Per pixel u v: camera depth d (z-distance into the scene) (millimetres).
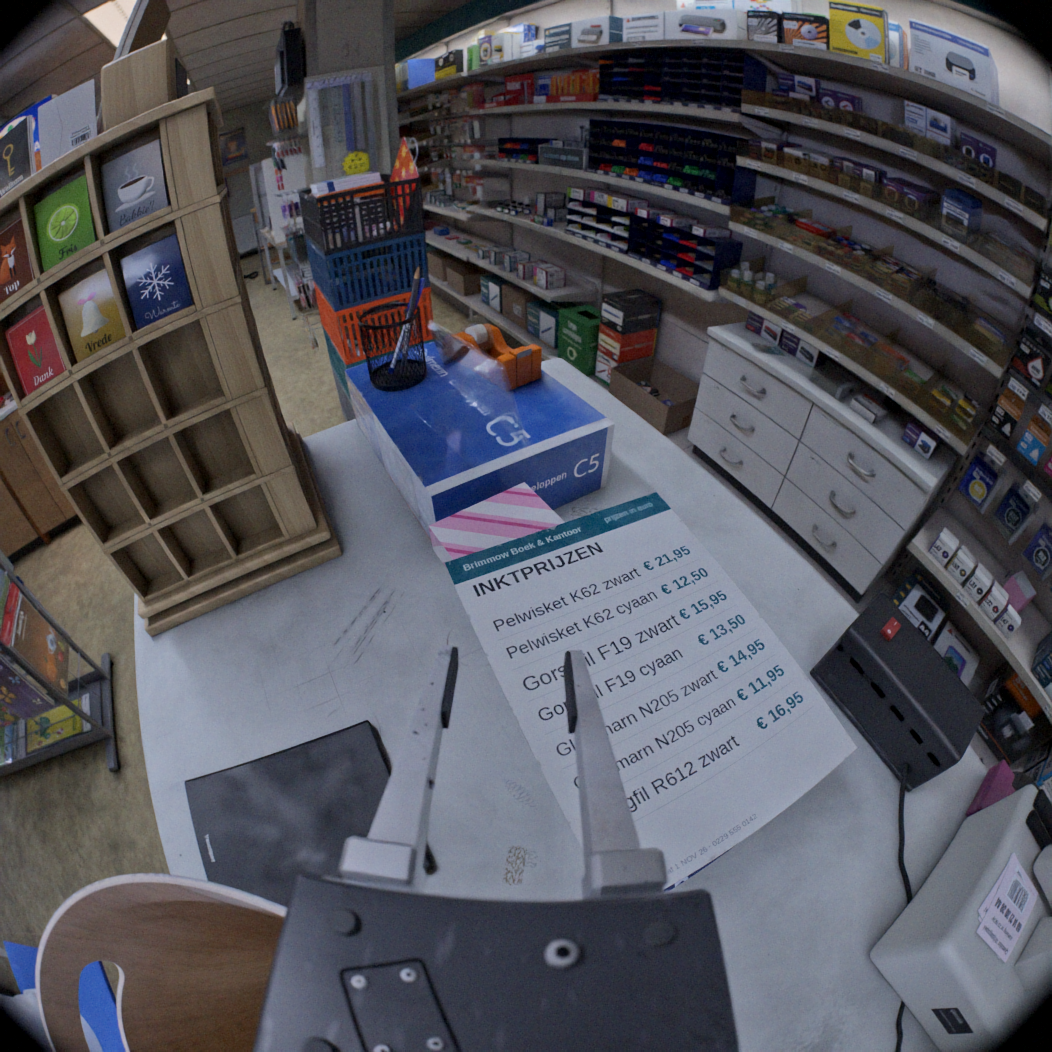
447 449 540
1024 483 838
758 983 236
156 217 246
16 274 188
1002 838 186
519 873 332
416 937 69
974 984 92
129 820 1070
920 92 537
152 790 348
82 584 1768
